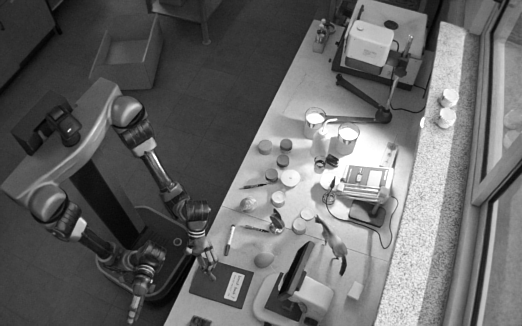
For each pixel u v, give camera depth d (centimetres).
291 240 166.8
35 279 245.6
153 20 341.4
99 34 366.2
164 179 170.0
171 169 289.5
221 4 386.5
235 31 365.2
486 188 100.1
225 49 352.7
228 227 169.7
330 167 184.9
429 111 131.4
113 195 193.4
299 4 386.7
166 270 225.2
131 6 387.6
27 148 136.8
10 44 312.3
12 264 250.2
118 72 311.7
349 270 160.2
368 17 200.3
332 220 171.5
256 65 342.4
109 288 244.5
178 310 151.6
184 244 233.4
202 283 155.9
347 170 181.3
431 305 98.9
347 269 160.4
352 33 159.7
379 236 167.3
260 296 149.5
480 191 103.1
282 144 185.6
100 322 233.3
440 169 119.8
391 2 239.2
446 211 112.6
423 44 194.4
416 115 200.9
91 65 344.6
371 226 170.0
